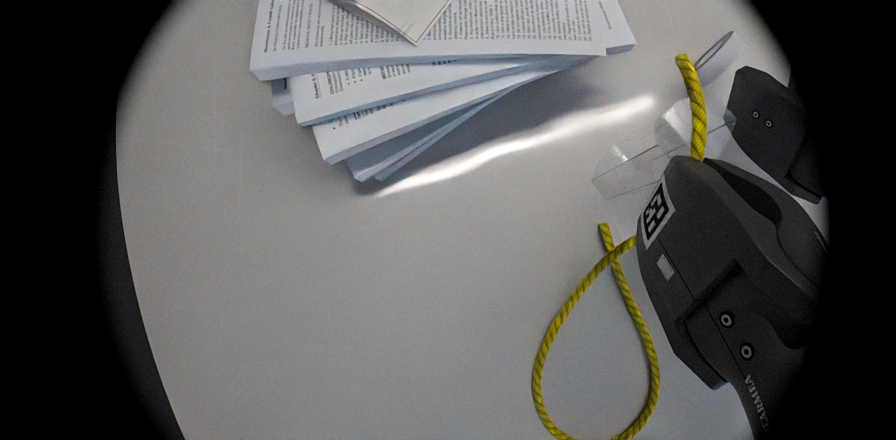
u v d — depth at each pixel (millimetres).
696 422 319
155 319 324
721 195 148
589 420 320
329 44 247
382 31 248
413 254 331
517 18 249
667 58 348
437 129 296
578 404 321
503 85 266
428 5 242
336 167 337
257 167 337
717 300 149
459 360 324
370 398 321
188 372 321
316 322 326
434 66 257
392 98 257
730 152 341
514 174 337
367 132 263
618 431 319
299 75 256
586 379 323
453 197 335
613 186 337
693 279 162
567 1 251
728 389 322
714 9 354
